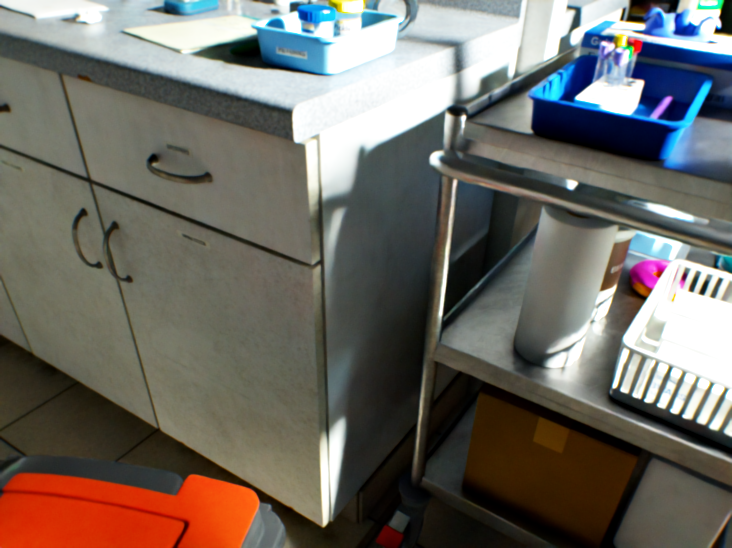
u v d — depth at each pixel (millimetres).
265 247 830
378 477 1262
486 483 1062
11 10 949
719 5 1050
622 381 816
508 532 1043
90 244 1065
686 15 865
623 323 992
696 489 854
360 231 851
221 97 686
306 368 907
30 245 1193
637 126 656
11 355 1656
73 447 1410
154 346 1131
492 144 695
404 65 794
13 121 994
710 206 606
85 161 949
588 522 980
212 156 781
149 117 808
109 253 1048
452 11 1105
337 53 720
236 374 1024
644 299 1052
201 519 692
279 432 1046
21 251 1229
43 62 829
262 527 752
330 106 692
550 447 938
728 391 734
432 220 1046
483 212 1248
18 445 1408
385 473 1290
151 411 1287
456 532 1276
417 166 927
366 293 935
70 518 689
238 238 846
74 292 1195
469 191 1142
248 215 802
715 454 748
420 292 1116
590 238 761
